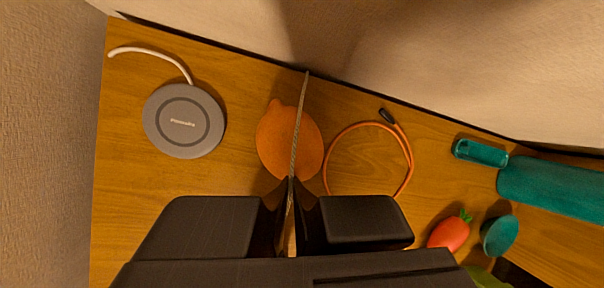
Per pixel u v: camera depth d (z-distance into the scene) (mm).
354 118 225
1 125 119
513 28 76
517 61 98
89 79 171
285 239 233
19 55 121
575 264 269
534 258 313
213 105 176
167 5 130
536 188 260
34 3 122
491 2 67
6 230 131
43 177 149
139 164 178
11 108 122
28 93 129
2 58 113
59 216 167
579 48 77
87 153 184
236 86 188
